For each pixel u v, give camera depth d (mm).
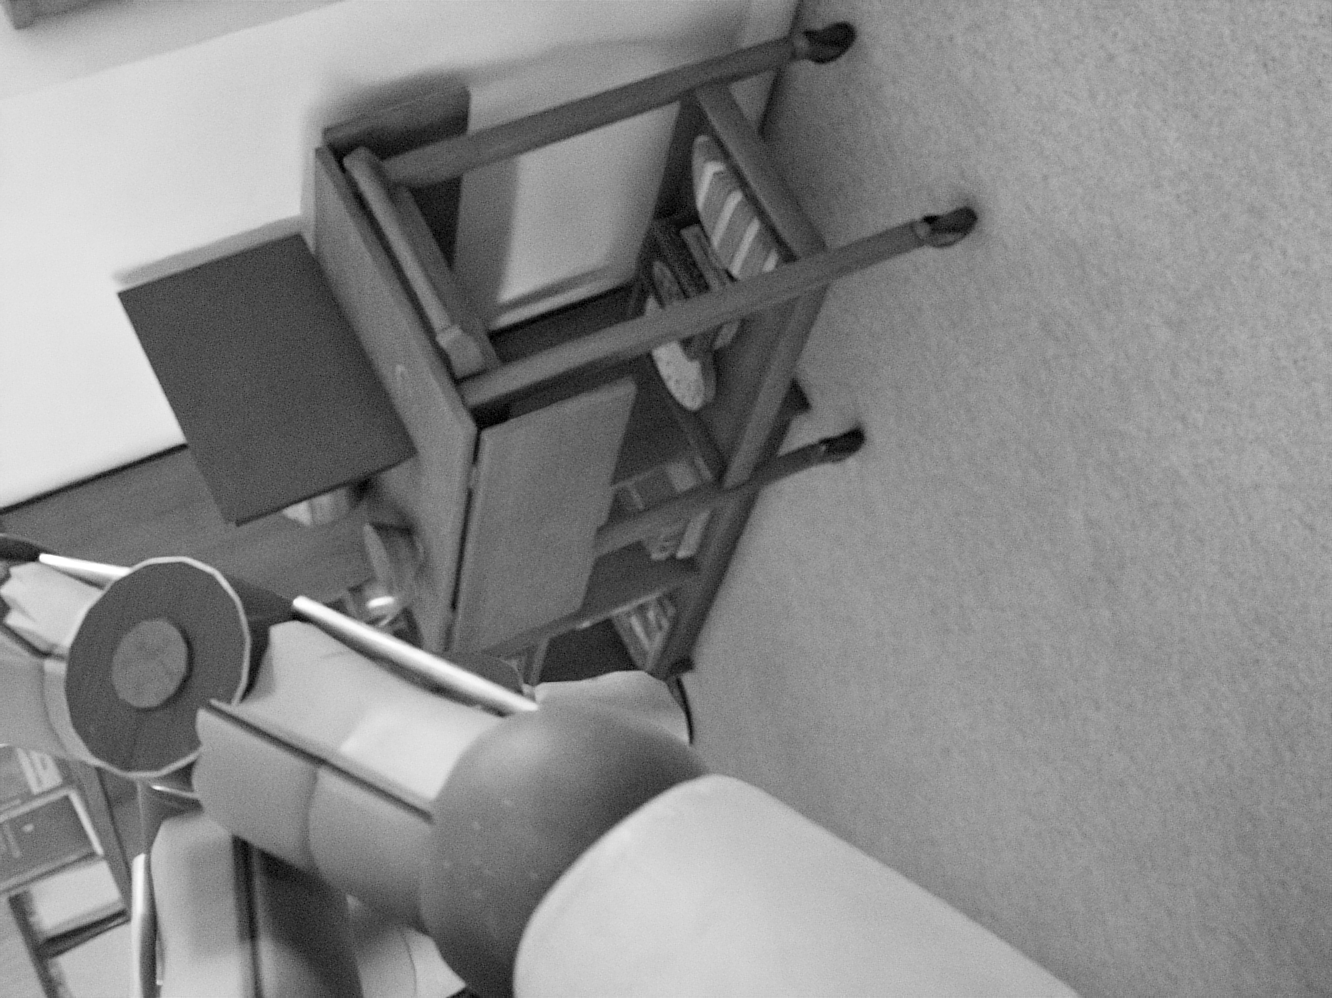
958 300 2493
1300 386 1956
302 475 2274
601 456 2278
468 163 2290
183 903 155
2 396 2507
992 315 2432
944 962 118
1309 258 1877
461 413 2113
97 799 2966
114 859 3238
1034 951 2989
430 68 2341
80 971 4416
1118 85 2044
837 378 2886
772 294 2262
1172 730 2405
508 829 131
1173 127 1988
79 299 2405
